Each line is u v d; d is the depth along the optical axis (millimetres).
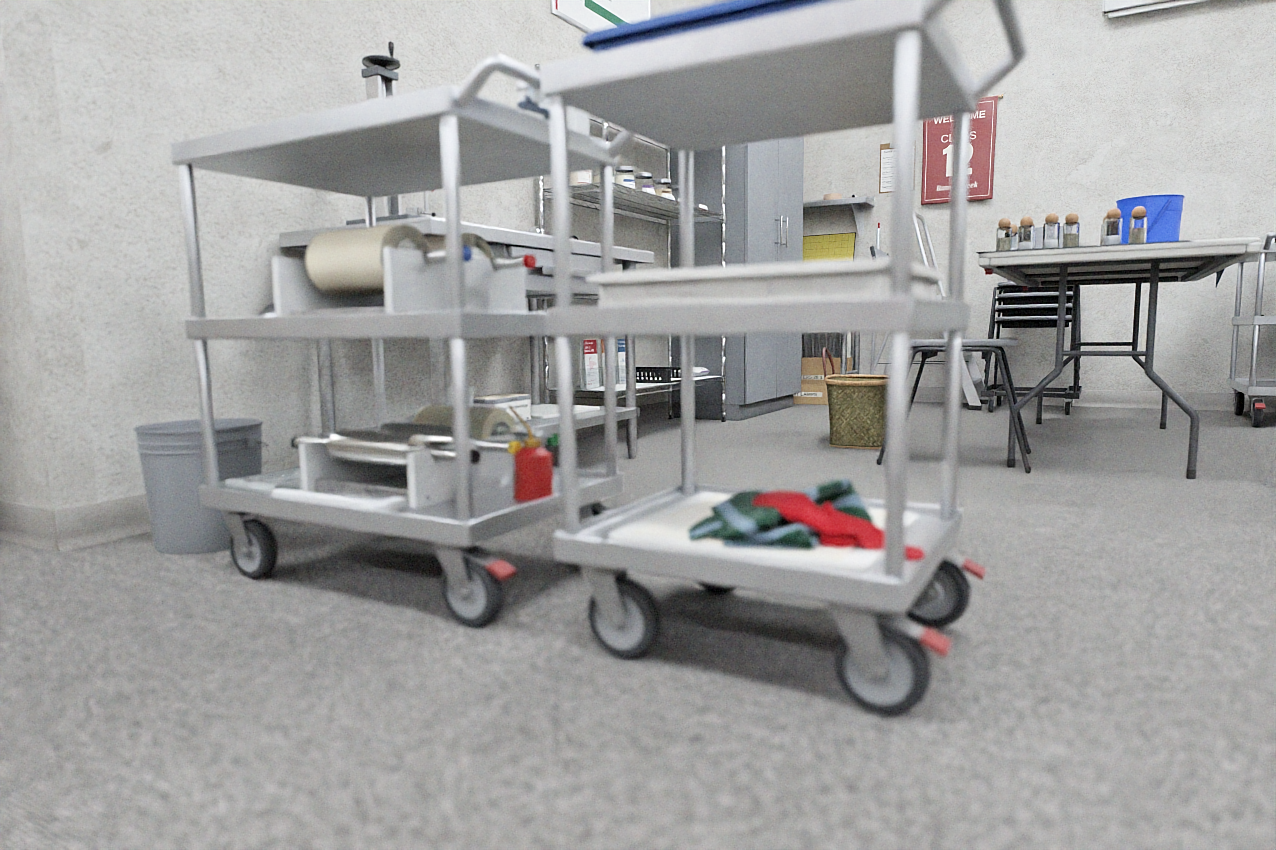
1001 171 5044
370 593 1575
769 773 919
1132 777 902
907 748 969
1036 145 4934
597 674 1190
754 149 4300
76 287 1931
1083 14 4739
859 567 1055
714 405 4494
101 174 1966
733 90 1140
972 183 5104
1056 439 3550
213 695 1139
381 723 1050
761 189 4414
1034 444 3411
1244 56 4401
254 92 2304
